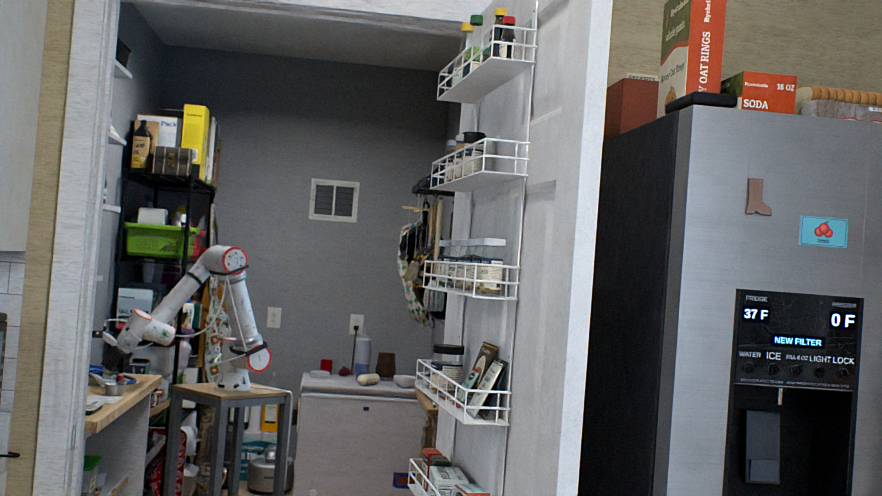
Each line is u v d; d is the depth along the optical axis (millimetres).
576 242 1502
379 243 6374
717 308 1656
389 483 5709
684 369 1647
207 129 5519
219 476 3875
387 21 2436
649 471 1726
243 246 6272
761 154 1670
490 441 1892
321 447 5667
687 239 1652
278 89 6315
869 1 2546
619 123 2213
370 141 6378
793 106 1887
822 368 1673
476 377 1901
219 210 6258
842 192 1686
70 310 2284
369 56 6128
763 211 1660
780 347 1665
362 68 6381
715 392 1653
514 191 1871
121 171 5270
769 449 1768
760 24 2510
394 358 6134
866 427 1684
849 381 1678
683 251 1651
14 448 2278
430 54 5935
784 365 1665
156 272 5708
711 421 1651
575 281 1501
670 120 1760
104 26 2318
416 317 5394
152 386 3882
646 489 1734
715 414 1652
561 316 1534
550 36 1724
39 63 2277
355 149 6366
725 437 1654
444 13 2399
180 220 5557
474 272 1845
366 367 5959
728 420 1653
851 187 1688
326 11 2382
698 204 1655
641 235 1873
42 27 2278
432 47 5740
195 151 5340
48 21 2304
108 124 2373
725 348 1656
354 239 6355
